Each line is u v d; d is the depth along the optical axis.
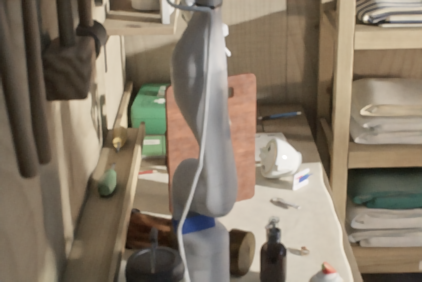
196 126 1.319
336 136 2.341
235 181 1.402
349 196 2.561
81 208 1.617
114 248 1.448
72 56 1.224
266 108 2.669
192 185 1.356
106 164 1.849
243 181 2.002
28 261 1.141
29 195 1.156
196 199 1.377
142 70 2.667
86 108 1.707
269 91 2.701
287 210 1.968
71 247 1.493
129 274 1.366
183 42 1.279
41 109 1.084
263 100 2.713
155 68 2.666
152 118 2.436
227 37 2.631
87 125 1.717
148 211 1.973
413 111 2.382
